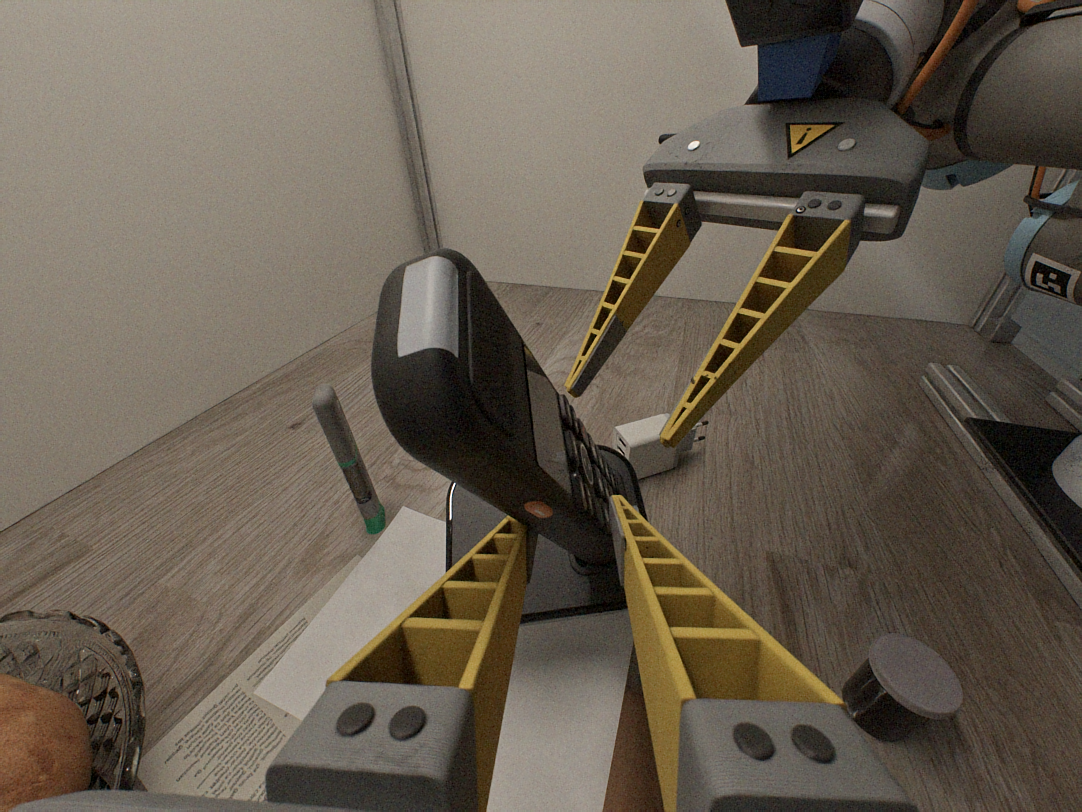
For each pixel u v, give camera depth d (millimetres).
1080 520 271
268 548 321
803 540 309
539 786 195
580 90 611
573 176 682
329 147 585
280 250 542
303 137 545
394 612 269
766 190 175
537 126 658
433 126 714
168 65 397
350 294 668
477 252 823
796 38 153
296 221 557
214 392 492
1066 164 179
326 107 570
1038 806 183
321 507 354
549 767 201
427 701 54
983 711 215
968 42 196
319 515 347
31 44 313
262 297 529
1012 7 190
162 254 420
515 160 699
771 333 157
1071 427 403
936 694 181
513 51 612
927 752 202
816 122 162
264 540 327
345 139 608
